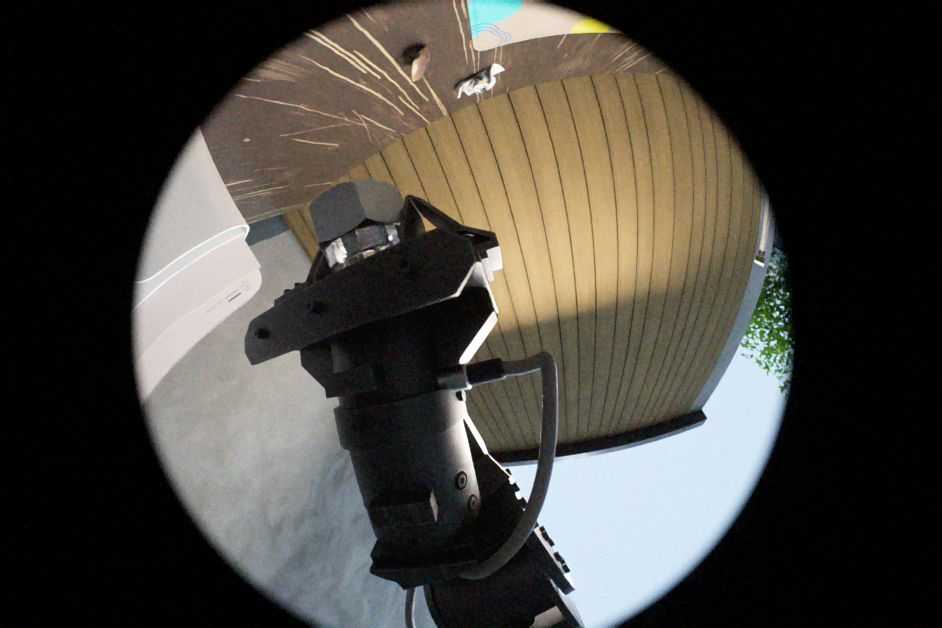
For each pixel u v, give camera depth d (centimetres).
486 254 8.3
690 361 110.2
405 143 63.7
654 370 118.2
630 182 61.6
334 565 58.3
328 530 65.2
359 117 32.4
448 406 8.0
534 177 67.2
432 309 8.7
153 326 9.4
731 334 92.0
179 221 9.4
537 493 6.6
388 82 24.9
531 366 7.8
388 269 5.7
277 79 12.0
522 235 80.9
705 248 68.0
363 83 22.3
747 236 56.4
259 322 7.1
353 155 50.4
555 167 64.0
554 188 68.5
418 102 36.5
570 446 187.0
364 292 5.8
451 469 7.5
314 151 36.1
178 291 12.0
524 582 6.2
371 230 8.5
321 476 73.9
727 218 56.3
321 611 39.0
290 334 6.5
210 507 30.2
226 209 13.6
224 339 52.8
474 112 56.0
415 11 10.6
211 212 12.1
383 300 5.6
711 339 97.4
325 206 7.8
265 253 72.6
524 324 107.3
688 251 71.3
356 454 7.1
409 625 7.2
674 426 150.7
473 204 75.7
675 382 123.9
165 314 10.7
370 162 68.2
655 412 148.8
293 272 86.0
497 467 11.3
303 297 6.5
